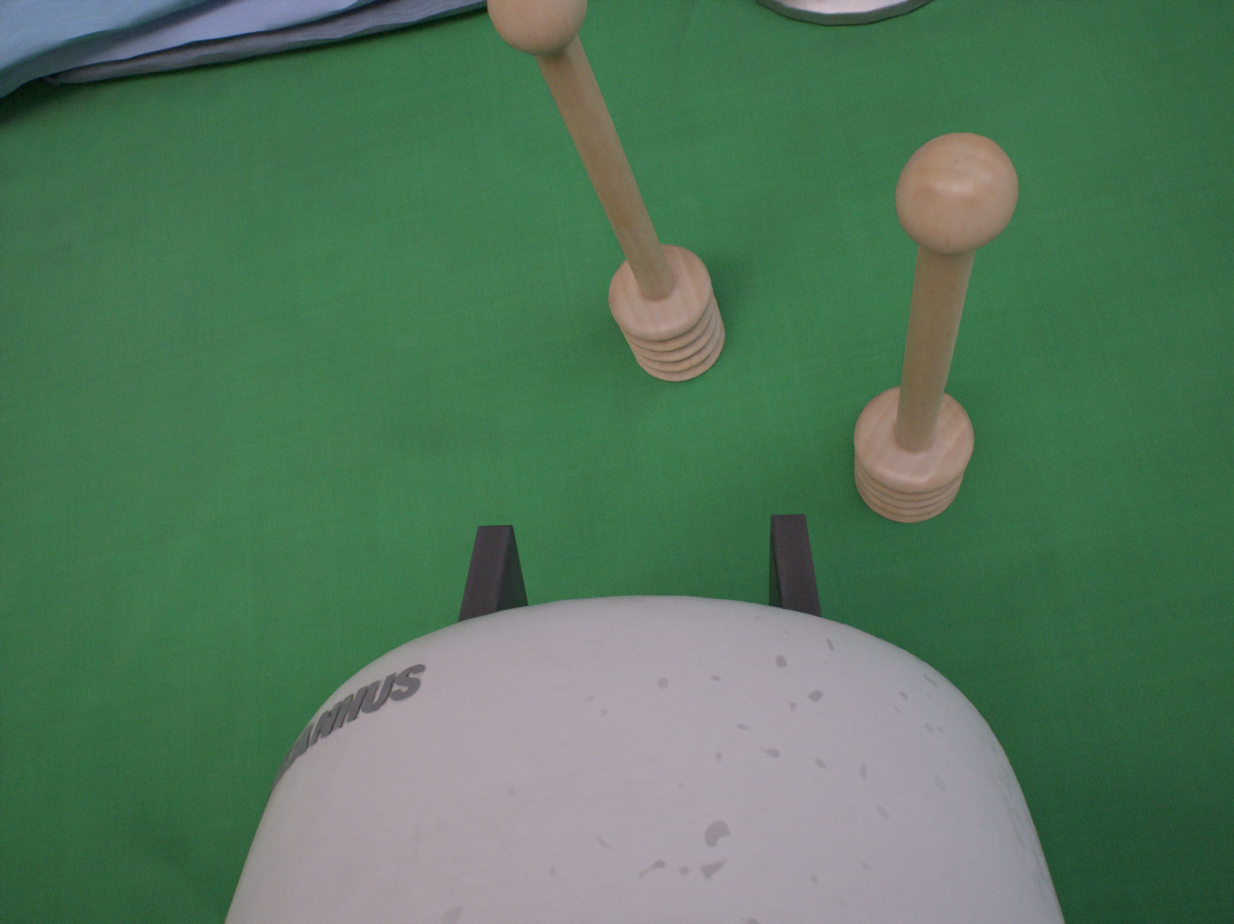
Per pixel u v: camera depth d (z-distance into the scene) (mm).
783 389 215
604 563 213
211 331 252
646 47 247
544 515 219
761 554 206
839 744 81
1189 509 191
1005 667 191
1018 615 193
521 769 79
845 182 226
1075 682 187
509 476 223
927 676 94
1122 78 218
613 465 219
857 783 79
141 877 216
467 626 97
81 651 234
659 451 217
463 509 223
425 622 218
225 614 229
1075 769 183
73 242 269
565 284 234
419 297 241
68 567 241
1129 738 183
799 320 219
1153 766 181
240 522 235
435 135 253
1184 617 186
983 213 102
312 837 83
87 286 264
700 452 215
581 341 229
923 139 225
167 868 215
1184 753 180
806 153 230
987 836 81
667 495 214
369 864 77
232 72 274
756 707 83
